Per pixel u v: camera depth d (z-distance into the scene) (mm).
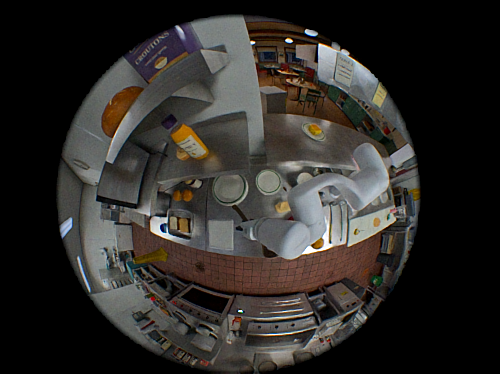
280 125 498
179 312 532
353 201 119
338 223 492
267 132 505
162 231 783
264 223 226
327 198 562
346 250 919
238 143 318
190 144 248
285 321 442
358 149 106
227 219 706
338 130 389
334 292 518
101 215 1105
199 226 747
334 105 1544
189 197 788
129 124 69
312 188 152
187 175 340
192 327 419
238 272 1374
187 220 719
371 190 77
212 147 341
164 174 382
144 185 426
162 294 725
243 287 1275
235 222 692
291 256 132
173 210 787
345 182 117
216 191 713
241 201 694
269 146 482
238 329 512
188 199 790
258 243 625
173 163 380
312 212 156
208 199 777
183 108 266
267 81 2589
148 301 628
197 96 159
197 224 755
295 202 175
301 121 473
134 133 165
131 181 357
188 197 783
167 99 195
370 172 81
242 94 234
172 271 1633
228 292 1291
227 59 79
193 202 805
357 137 325
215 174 328
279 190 669
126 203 321
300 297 796
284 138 473
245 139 316
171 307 579
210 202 768
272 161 462
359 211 429
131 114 55
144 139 367
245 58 89
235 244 657
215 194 706
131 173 353
